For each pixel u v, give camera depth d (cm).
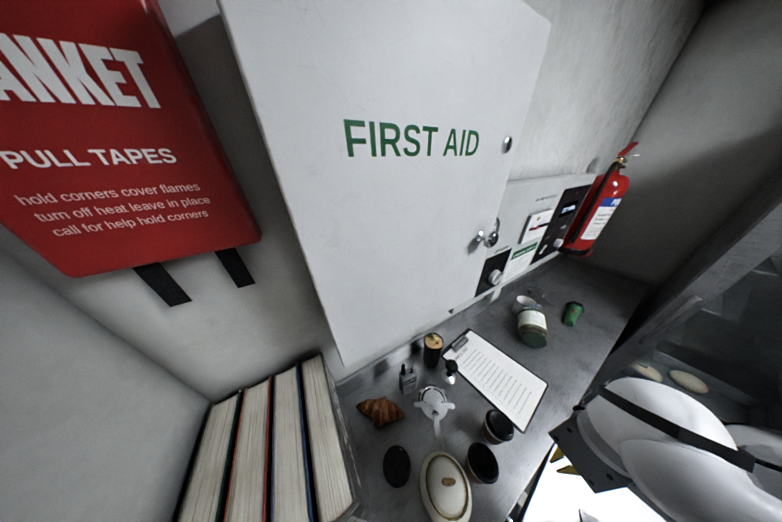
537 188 48.7
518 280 99.6
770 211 49.0
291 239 29.5
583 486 46.4
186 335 27.8
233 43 9.9
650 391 18.5
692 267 75.0
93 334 21.0
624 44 53.3
